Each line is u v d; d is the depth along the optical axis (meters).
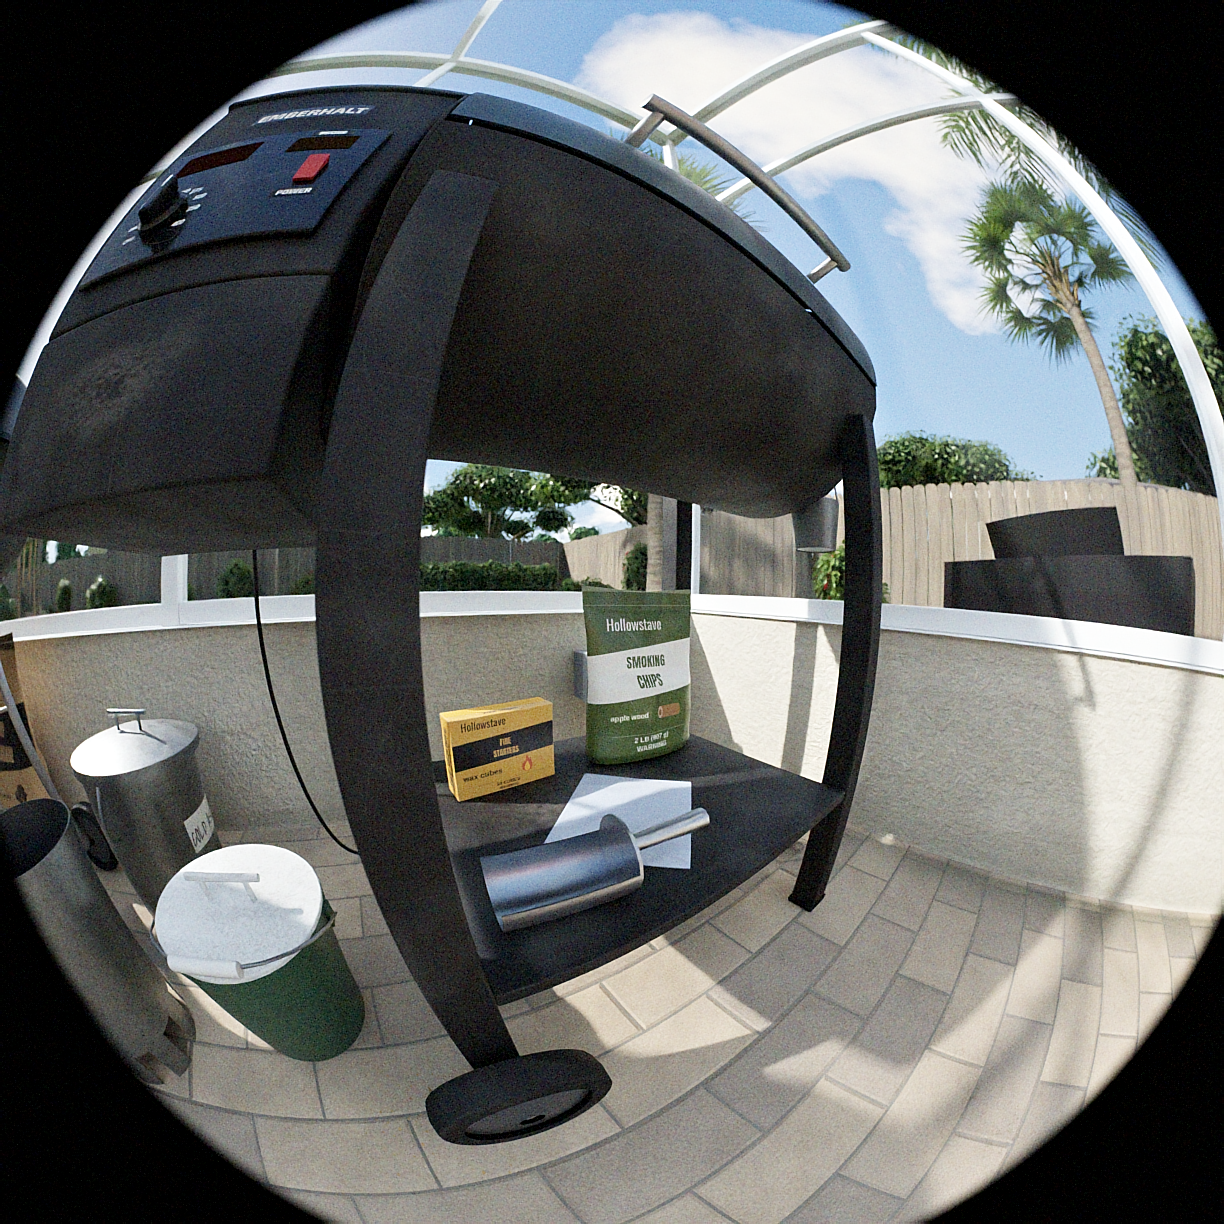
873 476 0.404
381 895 0.126
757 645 0.931
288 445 0.141
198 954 0.087
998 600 1.147
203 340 0.071
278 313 0.097
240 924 0.149
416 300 0.109
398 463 0.122
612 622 0.559
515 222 0.141
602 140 0.123
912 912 0.395
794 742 0.841
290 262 0.087
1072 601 0.732
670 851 0.346
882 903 0.439
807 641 0.811
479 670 0.791
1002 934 0.258
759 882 0.558
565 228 0.156
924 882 0.454
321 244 0.094
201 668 0.422
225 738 0.455
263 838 0.472
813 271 0.307
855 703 0.438
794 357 0.307
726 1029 0.274
